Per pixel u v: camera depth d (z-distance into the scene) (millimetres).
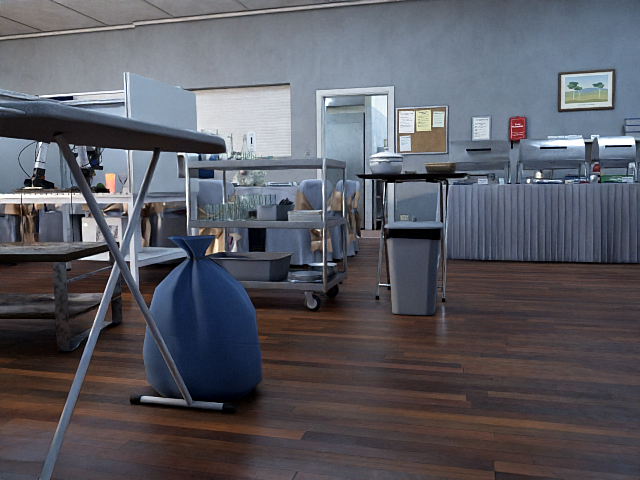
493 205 5633
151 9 8324
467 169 6016
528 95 7573
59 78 9494
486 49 7660
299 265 5464
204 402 1900
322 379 2192
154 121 4213
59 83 9501
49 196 4179
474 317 3211
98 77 9305
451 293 3945
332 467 1499
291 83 8385
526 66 7550
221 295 1944
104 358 2493
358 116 9849
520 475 1448
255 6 8233
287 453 1581
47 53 9513
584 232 5422
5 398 2022
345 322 3121
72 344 2664
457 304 3572
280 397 2006
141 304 1617
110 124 1221
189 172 3512
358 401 1962
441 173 3505
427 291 3234
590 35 7326
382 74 8038
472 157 5935
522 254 5558
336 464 1515
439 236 3192
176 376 1813
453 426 1749
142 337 2843
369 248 6948
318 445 1628
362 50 8082
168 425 1777
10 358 2507
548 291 3986
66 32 9328
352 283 4400
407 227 3198
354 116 9866
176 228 5516
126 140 1539
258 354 2011
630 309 3380
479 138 7769
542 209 5518
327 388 2092
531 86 7555
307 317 3251
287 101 8593
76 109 1118
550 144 5781
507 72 7616
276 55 8408
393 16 7934
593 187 5386
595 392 2026
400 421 1790
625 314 3250
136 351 2597
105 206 6808
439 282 4408
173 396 1975
